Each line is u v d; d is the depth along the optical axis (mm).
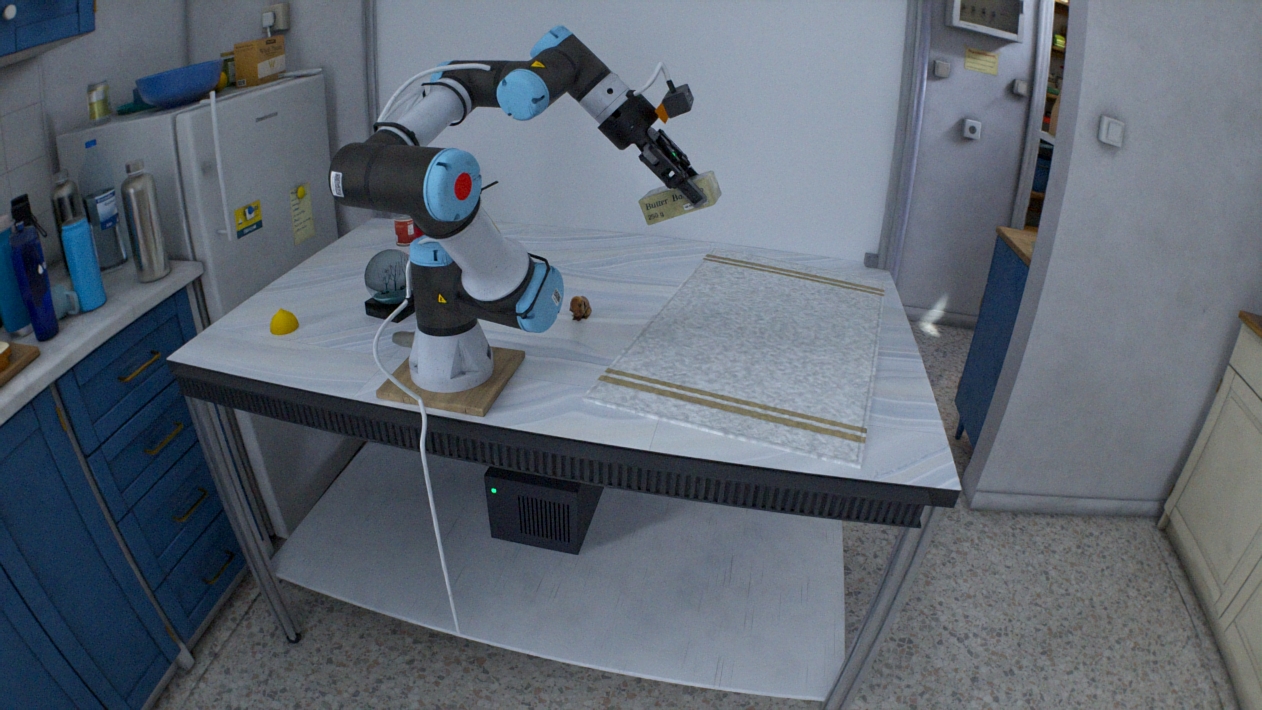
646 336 1139
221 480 1174
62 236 981
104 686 970
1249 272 1334
